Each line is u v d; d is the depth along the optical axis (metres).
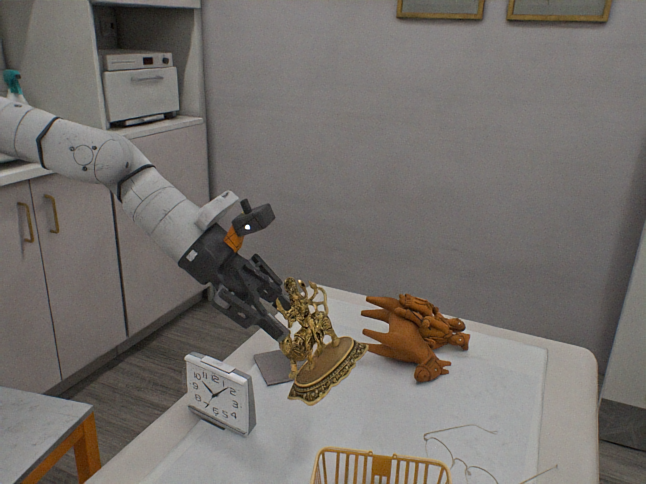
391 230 2.261
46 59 1.952
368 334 1.011
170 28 2.346
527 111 1.900
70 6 1.832
